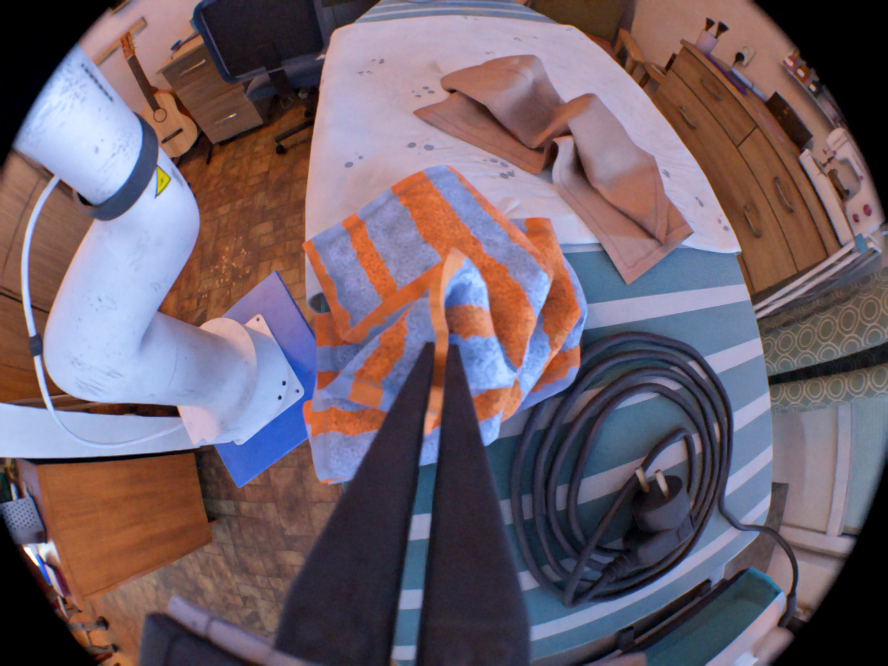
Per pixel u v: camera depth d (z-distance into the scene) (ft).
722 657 0.187
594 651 0.437
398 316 0.431
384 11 0.889
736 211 1.985
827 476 1.357
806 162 0.944
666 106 2.356
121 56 1.802
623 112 0.697
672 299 0.567
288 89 2.590
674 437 0.487
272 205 4.009
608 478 0.495
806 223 1.106
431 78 0.709
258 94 2.665
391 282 0.503
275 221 3.944
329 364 0.495
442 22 0.822
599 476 0.497
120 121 0.178
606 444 0.509
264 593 2.856
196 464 3.131
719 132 1.771
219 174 4.233
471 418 0.262
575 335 0.504
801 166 1.042
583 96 0.569
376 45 0.772
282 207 3.993
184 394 0.673
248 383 0.923
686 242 0.586
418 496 0.496
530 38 0.799
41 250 2.050
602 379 0.534
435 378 0.354
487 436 0.425
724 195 2.082
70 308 0.285
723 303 0.567
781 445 2.484
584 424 0.518
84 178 0.172
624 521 0.474
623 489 0.468
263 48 1.884
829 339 1.055
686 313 0.561
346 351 0.510
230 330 0.961
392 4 0.917
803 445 1.999
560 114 0.594
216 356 0.800
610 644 0.439
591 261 0.584
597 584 0.385
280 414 1.143
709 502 0.467
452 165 0.626
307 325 1.220
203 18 1.215
